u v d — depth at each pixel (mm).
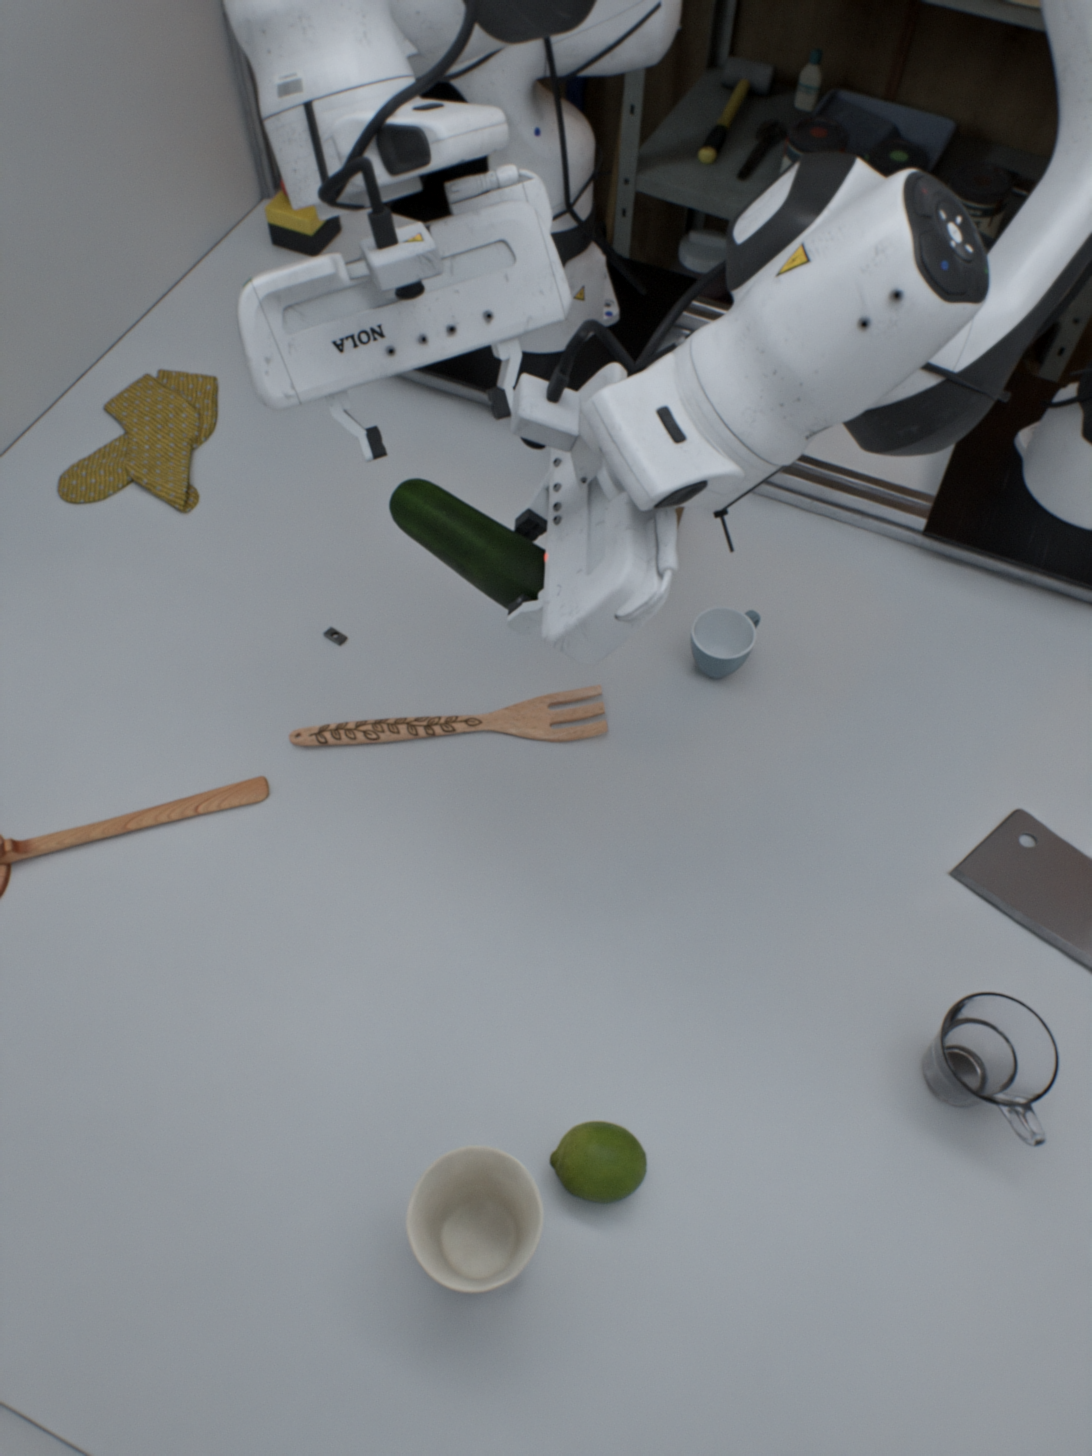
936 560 1180
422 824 1002
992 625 1134
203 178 1385
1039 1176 849
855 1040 903
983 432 1219
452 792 1020
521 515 739
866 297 515
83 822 998
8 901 956
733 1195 838
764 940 948
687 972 931
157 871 973
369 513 1204
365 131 575
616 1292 802
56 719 1056
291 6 562
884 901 969
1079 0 573
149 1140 853
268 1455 746
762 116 2217
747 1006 917
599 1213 830
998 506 1160
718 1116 869
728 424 571
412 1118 864
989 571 1173
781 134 2159
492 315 666
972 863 985
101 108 1195
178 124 1311
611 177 2653
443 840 994
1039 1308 800
